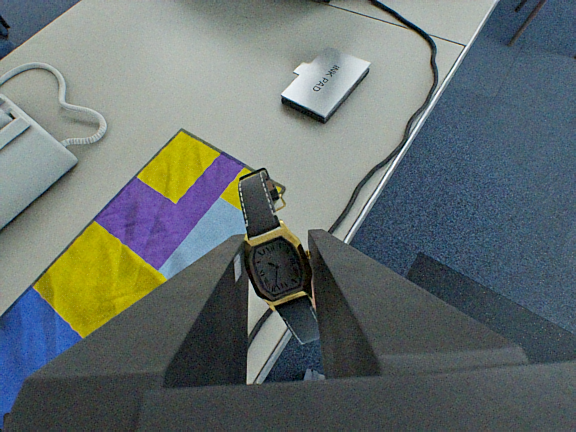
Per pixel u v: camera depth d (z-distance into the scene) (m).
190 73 0.436
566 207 1.257
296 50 0.434
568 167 1.333
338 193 0.329
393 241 1.273
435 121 1.512
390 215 1.324
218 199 0.340
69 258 0.328
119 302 0.301
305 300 0.116
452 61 0.394
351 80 0.376
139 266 0.316
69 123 0.419
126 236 0.332
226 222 0.327
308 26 0.454
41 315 0.304
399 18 0.436
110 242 0.331
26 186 0.345
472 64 1.649
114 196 0.357
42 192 0.364
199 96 0.414
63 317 0.300
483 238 1.239
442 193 1.343
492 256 1.205
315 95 0.372
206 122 0.393
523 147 1.399
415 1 0.454
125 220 0.341
